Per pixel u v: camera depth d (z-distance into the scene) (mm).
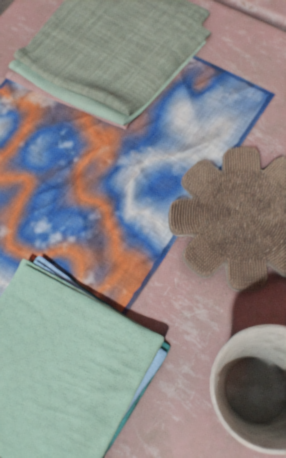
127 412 385
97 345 398
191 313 411
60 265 438
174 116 473
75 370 394
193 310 411
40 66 492
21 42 528
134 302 419
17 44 528
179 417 385
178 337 406
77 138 479
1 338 410
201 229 420
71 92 483
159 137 467
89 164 467
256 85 473
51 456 375
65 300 410
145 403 392
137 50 488
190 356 399
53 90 487
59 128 485
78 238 444
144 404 392
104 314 402
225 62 487
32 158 478
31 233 452
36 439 380
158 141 466
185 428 382
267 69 478
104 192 456
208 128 464
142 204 447
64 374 394
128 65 483
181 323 409
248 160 432
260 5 506
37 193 464
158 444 381
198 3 515
